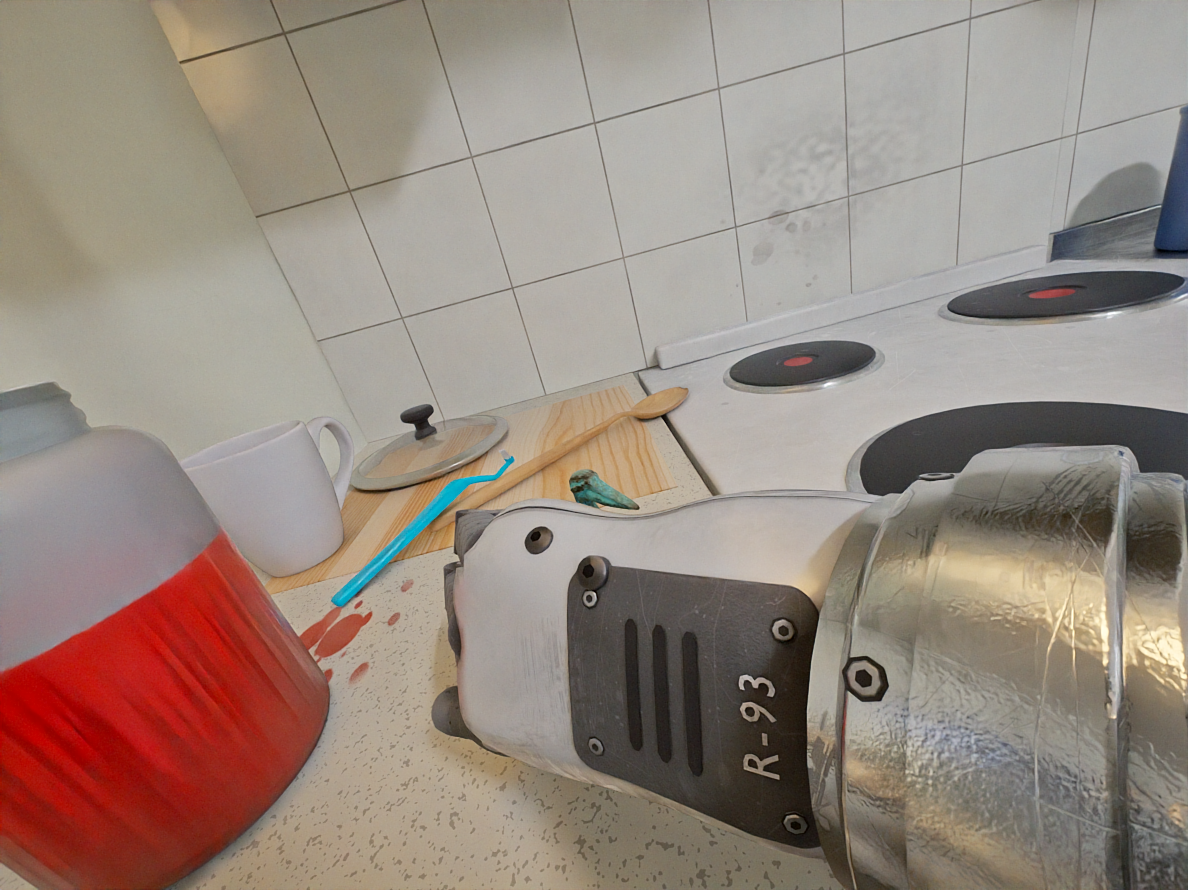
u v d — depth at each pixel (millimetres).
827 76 535
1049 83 557
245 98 496
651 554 76
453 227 560
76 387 599
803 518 68
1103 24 539
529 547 86
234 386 616
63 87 485
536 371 636
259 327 591
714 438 383
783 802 58
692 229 585
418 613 267
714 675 63
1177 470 210
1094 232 625
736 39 514
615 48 508
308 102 502
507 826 151
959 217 607
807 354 502
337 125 512
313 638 269
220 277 565
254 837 169
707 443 378
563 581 81
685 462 357
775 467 316
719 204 576
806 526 67
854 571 53
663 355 608
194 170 522
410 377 624
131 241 543
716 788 63
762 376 471
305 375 618
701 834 136
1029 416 281
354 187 536
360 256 564
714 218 582
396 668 230
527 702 84
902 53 533
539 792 159
